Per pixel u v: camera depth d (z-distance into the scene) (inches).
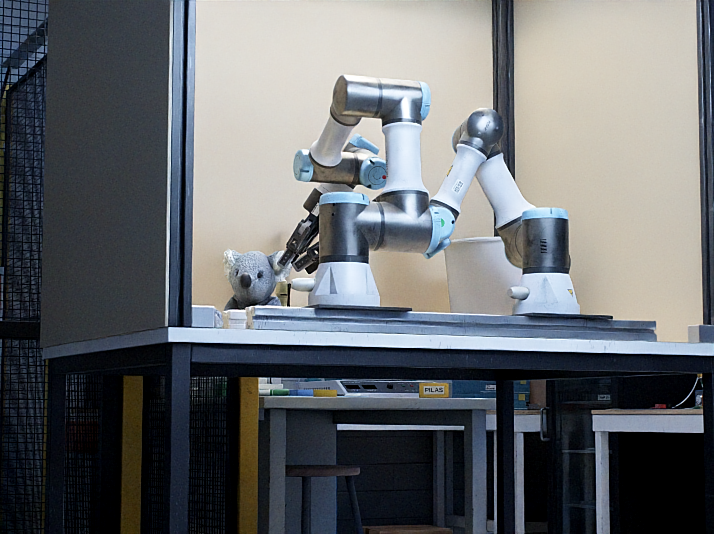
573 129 134.07
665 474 244.59
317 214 115.16
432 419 164.06
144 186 98.25
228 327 100.35
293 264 114.40
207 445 152.99
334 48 137.06
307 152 110.65
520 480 259.54
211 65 131.43
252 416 142.89
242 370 128.31
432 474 283.90
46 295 121.11
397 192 103.60
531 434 294.44
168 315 93.22
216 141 130.98
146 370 124.46
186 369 93.79
